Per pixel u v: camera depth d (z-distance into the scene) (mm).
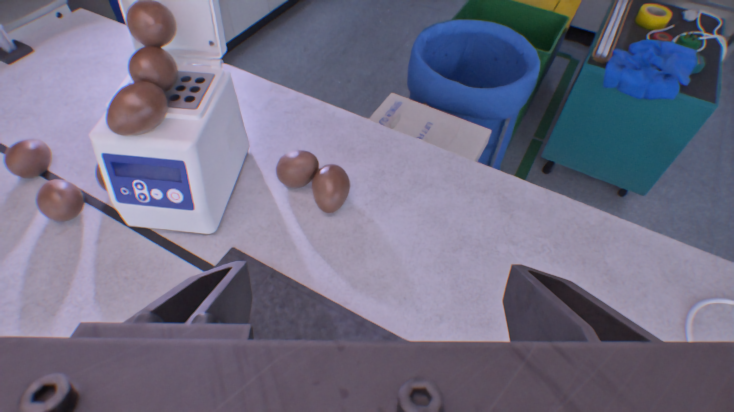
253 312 572
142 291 592
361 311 581
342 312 575
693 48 1547
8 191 694
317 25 2648
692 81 1436
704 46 1562
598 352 52
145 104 521
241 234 653
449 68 1582
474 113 1296
